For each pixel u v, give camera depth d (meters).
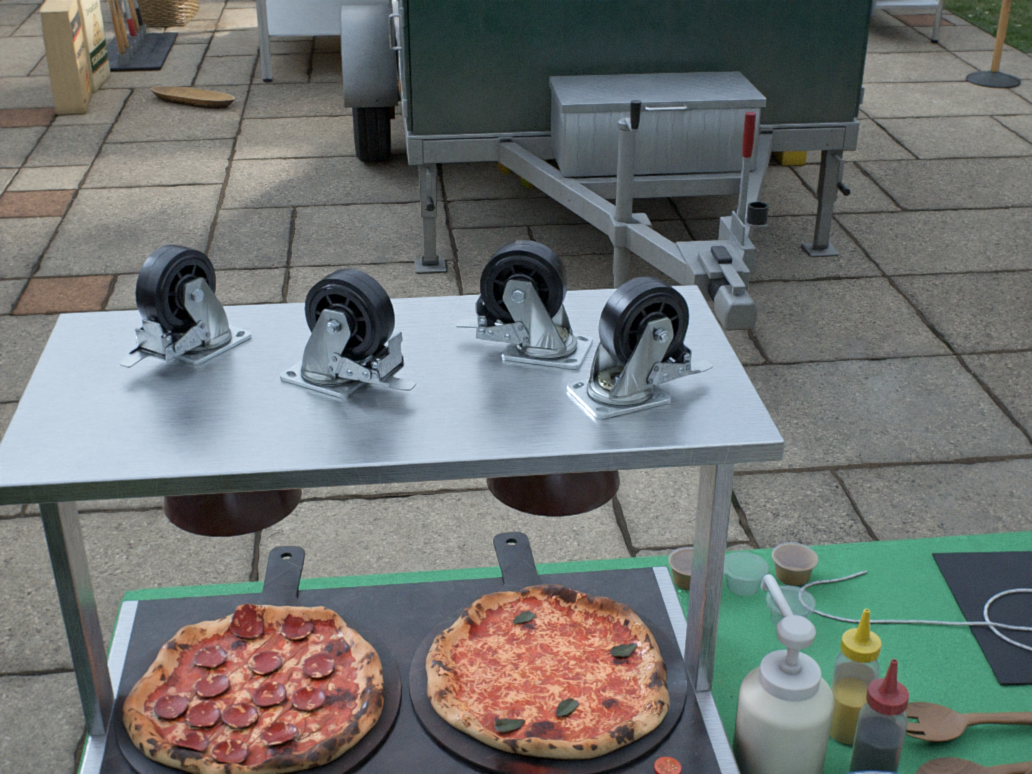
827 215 4.618
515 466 1.128
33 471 1.100
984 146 5.778
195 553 3.074
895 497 3.291
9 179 5.373
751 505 3.258
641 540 3.125
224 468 1.105
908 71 6.889
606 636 1.527
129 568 3.021
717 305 3.255
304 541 3.119
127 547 3.095
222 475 1.100
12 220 4.965
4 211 5.050
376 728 1.399
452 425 1.169
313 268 4.559
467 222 4.948
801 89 4.351
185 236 4.822
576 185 3.952
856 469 3.408
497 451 1.130
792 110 4.383
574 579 1.644
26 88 6.576
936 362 3.942
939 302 4.322
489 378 1.248
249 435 1.153
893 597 1.748
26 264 4.590
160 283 1.222
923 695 1.578
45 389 1.227
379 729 1.398
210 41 7.442
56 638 2.798
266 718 1.403
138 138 5.853
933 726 1.525
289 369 1.254
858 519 3.203
